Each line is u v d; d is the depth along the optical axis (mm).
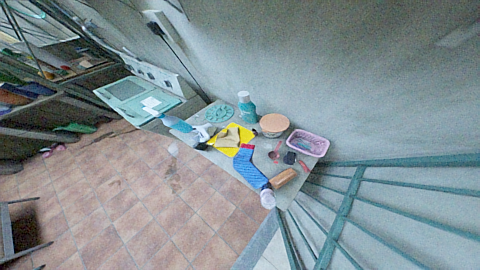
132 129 1562
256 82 394
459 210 186
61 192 1130
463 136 214
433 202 217
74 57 1221
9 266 842
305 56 234
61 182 1190
